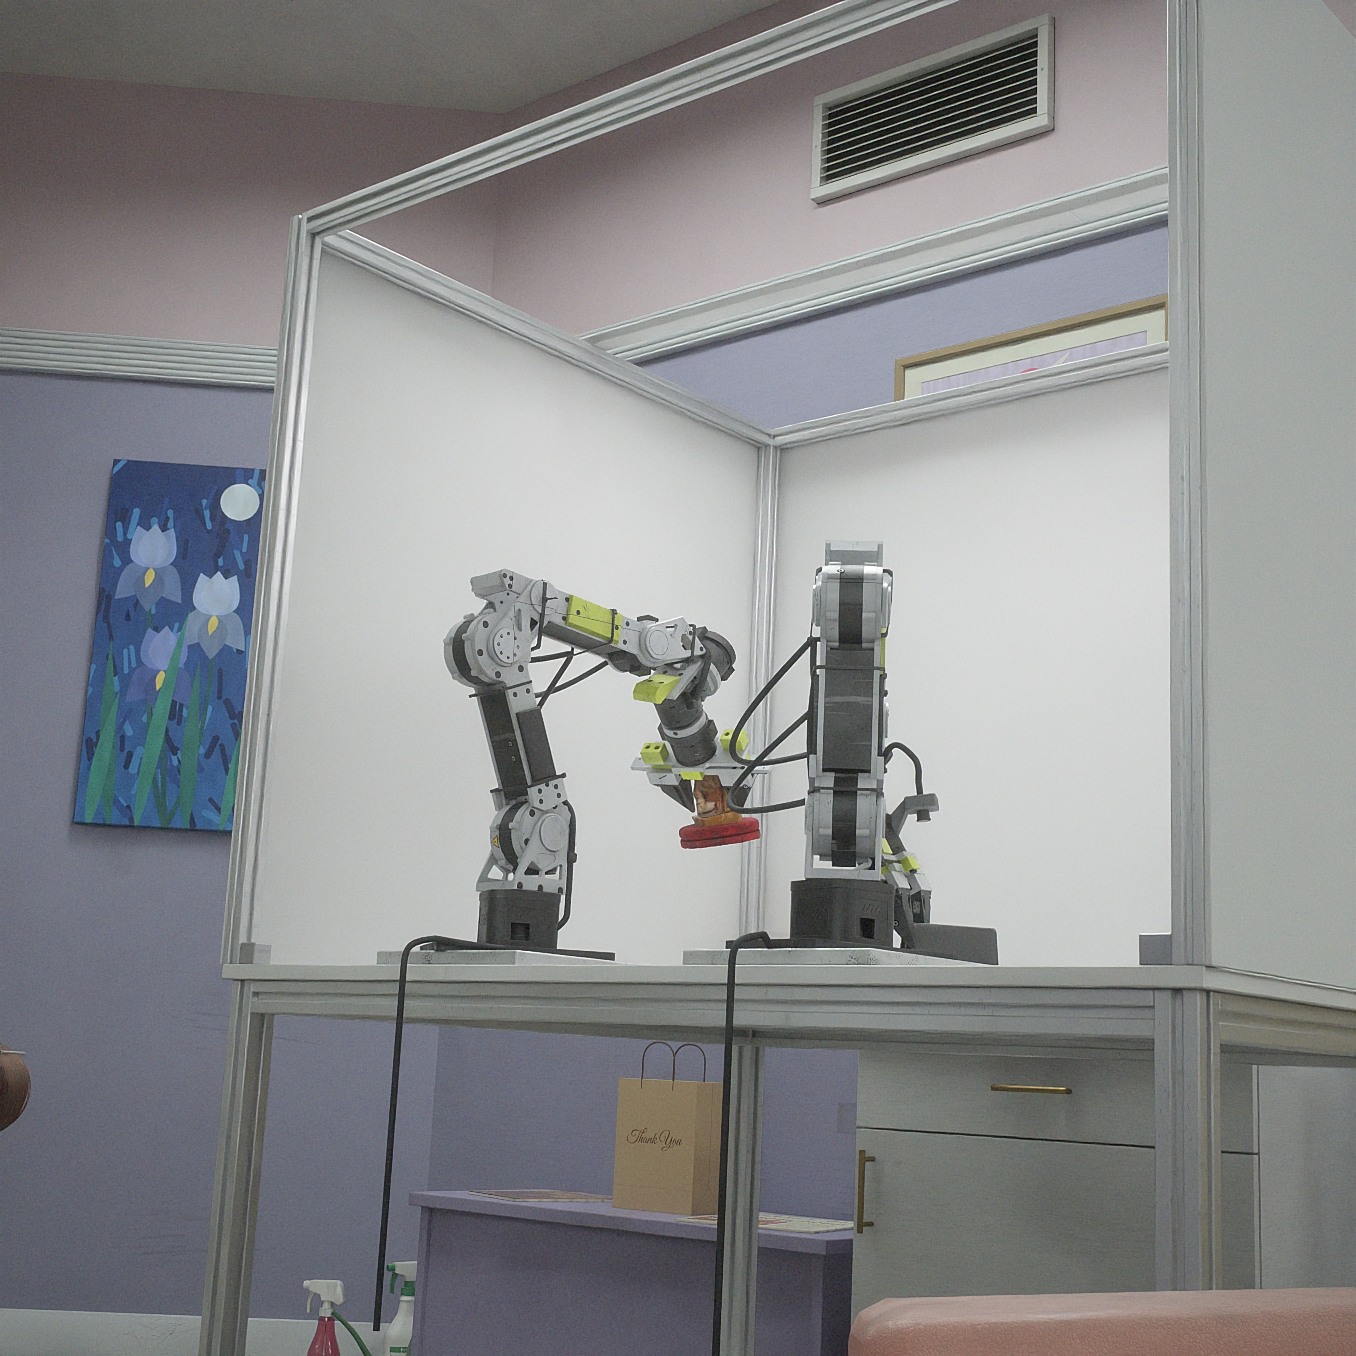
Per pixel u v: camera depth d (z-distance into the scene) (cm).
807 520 329.0
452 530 276.1
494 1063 459.9
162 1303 456.8
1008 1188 315.6
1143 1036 158.7
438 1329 397.6
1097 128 396.2
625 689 302.1
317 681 254.3
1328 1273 306.6
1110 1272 301.3
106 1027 468.2
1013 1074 318.9
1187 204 169.5
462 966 210.7
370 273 268.5
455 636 224.1
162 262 508.0
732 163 463.5
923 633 309.0
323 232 256.5
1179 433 165.7
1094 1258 303.5
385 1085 470.9
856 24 199.5
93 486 494.5
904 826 304.5
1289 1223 297.0
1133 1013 160.5
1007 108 411.8
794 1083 401.7
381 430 267.3
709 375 455.5
